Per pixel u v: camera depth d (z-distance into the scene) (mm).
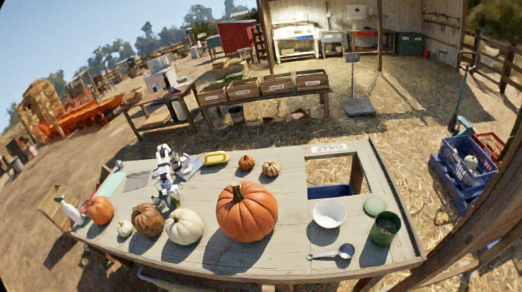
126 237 768
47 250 1441
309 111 3162
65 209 750
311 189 1283
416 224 1331
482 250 869
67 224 1530
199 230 712
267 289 996
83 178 2782
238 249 687
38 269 1158
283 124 2971
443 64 4401
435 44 4629
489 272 744
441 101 2772
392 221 597
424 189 1574
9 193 2958
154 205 792
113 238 764
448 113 2455
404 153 2017
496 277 680
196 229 699
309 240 673
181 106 3054
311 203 808
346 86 3770
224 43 6322
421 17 4858
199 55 12679
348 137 2449
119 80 14271
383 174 848
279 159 1073
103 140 4035
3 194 3006
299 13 5299
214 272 598
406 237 582
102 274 1293
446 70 3982
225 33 6099
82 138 4705
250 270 612
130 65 15519
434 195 1486
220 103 2906
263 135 2823
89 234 784
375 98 3183
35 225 1822
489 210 310
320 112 3079
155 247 720
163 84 4945
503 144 1282
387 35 5039
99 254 1392
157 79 4851
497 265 743
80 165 3239
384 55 5487
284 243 682
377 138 2324
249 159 1026
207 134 3143
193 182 1036
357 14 5053
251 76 5373
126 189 1070
